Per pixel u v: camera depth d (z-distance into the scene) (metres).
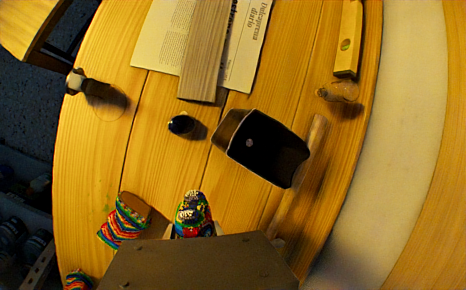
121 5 0.270
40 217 0.489
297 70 0.393
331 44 0.412
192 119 0.324
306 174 0.435
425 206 0.227
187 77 0.313
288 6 0.367
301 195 0.440
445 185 0.204
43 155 0.925
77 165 0.287
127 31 0.284
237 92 0.361
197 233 0.196
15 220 0.419
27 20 0.202
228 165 0.375
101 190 0.307
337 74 0.407
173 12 0.297
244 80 0.355
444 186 0.205
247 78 0.356
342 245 0.369
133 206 0.291
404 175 0.292
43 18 0.217
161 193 0.343
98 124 0.293
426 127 0.268
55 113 0.929
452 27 0.202
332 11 0.403
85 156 0.291
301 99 0.404
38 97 0.867
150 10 0.284
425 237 0.208
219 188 0.376
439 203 0.205
